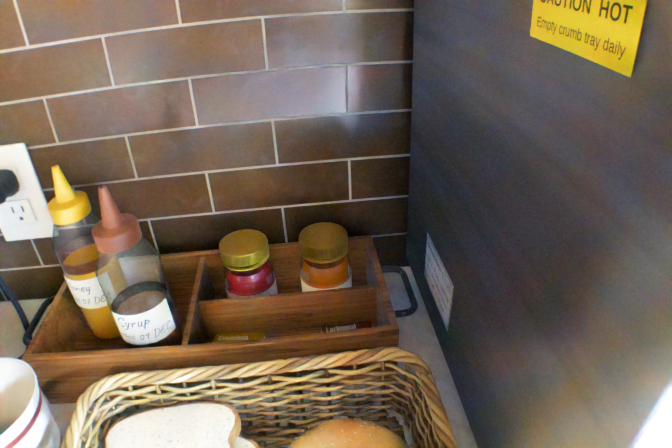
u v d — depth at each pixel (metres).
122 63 0.404
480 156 0.284
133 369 0.386
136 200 0.482
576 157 0.179
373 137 0.477
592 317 0.176
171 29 0.395
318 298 0.459
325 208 0.516
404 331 0.481
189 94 0.429
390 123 0.471
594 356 0.175
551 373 0.213
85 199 0.403
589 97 0.164
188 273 0.510
